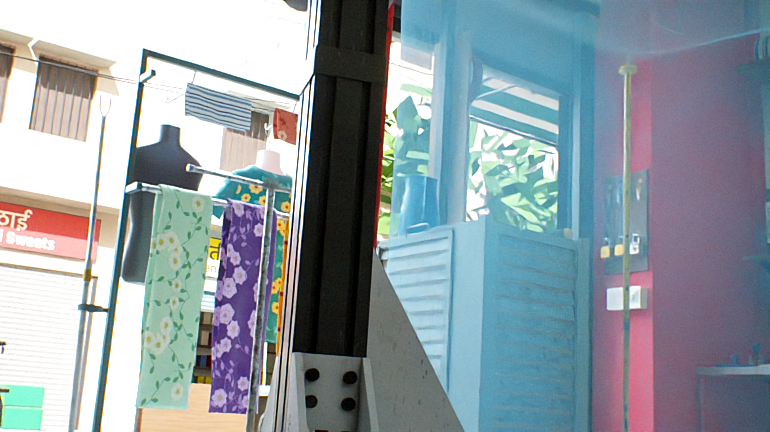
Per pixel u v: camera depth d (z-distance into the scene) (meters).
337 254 0.739
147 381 2.955
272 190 2.609
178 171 3.435
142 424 14.681
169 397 2.983
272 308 3.573
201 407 15.332
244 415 15.787
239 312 3.189
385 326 0.738
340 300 0.732
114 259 3.085
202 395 15.375
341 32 0.780
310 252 0.733
